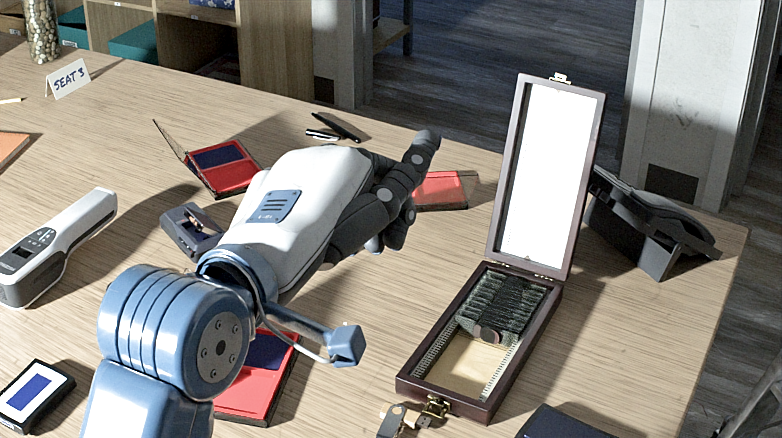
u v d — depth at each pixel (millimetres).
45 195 1226
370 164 683
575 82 3323
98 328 544
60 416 863
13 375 911
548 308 978
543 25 3834
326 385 913
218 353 545
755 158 2855
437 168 1281
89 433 532
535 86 988
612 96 3227
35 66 1635
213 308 533
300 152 701
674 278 1063
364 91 3102
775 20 2267
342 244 650
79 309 1010
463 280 1062
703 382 1956
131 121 1416
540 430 834
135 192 1229
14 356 937
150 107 1458
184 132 1379
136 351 530
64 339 965
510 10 3989
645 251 1072
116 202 1126
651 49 2398
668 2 2304
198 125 1398
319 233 635
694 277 1064
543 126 996
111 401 529
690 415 1869
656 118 2518
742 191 2670
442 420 871
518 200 1032
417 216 1177
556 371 928
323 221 639
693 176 2549
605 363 937
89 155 1322
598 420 867
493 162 1297
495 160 1302
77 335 971
